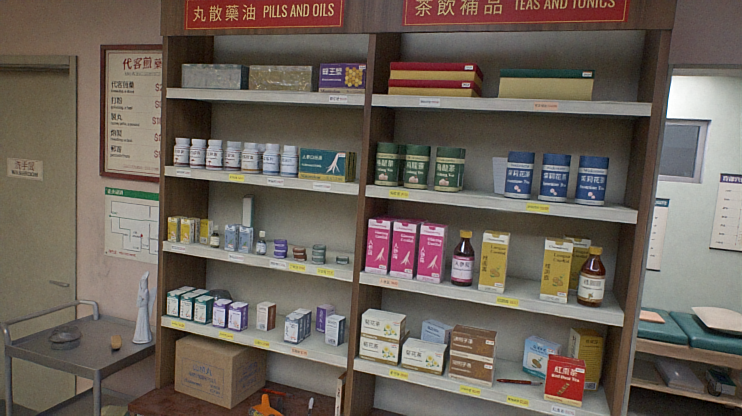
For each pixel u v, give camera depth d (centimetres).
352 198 180.0
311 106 181.3
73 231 229.0
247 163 165.8
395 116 172.0
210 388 178.2
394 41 162.6
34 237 251.9
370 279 153.0
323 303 187.5
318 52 179.8
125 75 211.8
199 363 179.5
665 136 541.9
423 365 150.8
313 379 191.7
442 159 143.4
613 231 151.6
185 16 166.5
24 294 257.9
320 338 172.2
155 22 205.0
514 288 147.7
